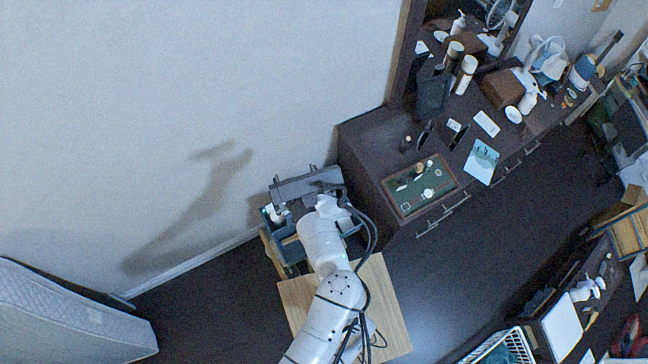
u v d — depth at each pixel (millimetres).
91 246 978
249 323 1690
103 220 903
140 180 869
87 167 663
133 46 482
